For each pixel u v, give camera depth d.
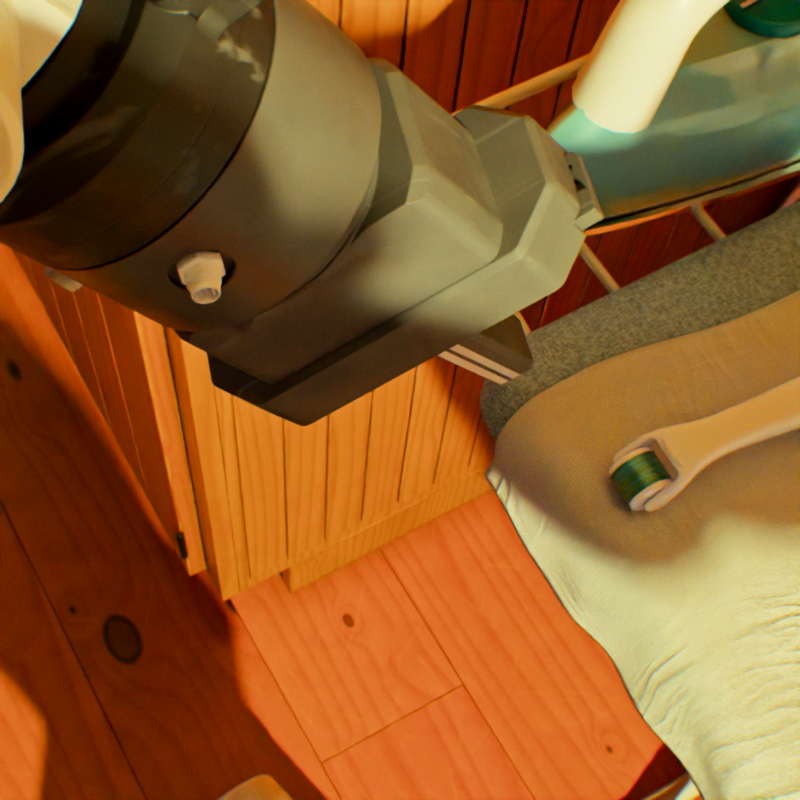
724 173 0.644
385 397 1.163
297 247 0.321
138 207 0.293
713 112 0.614
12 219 0.293
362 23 0.742
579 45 0.870
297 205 0.314
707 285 0.616
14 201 0.291
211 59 0.285
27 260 1.432
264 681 1.420
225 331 0.372
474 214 0.359
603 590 0.561
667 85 0.585
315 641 1.441
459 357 0.429
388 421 1.209
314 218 0.319
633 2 0.561
